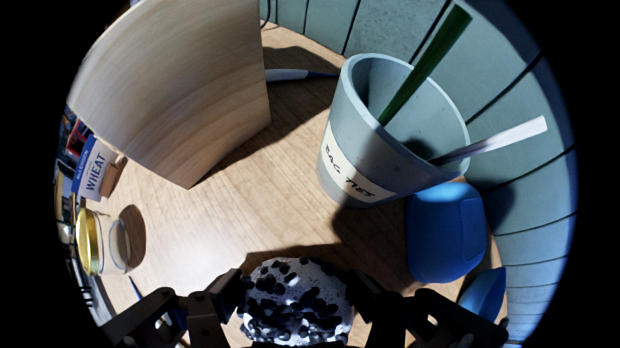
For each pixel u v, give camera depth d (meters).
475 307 0.067
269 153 0.127
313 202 0.120
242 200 0.112
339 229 0.116
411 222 0.116
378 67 0.067
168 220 0.095
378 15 0.105
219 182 0.113
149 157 0.056
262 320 0.063
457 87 0.102
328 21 0.153
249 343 0.075
